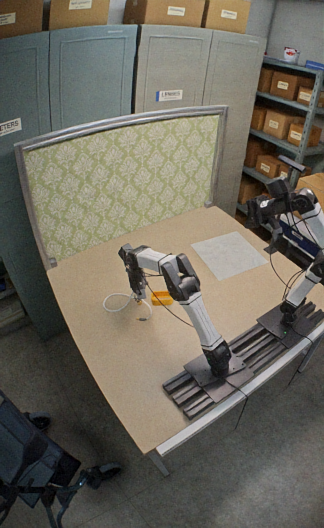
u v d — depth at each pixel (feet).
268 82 6.231
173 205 5.907
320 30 5.532
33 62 2.543
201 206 6.523
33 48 2.395
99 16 2.870
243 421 5.494
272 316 4.335
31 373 5.023
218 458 4.796
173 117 4.476
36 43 2.377
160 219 5.872
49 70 2.817
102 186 4.427
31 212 3.548
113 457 4.308
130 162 4.564
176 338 3.930
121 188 4.746
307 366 6.763
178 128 4.830
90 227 4.701
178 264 3.036
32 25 2.263
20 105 2.817
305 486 4.544
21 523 2.582
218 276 4.980
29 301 4.824
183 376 3.409
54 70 2.875
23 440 2.728
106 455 4.295
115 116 4.176
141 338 3.807
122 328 3.854
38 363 5.264
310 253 6.347
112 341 3.659
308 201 2.965
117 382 3.238
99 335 3.675
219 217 6.327
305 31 5.815
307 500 4.312
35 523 2.715
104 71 3.481
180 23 3.903
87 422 4.680
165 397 3.250
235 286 4.879
